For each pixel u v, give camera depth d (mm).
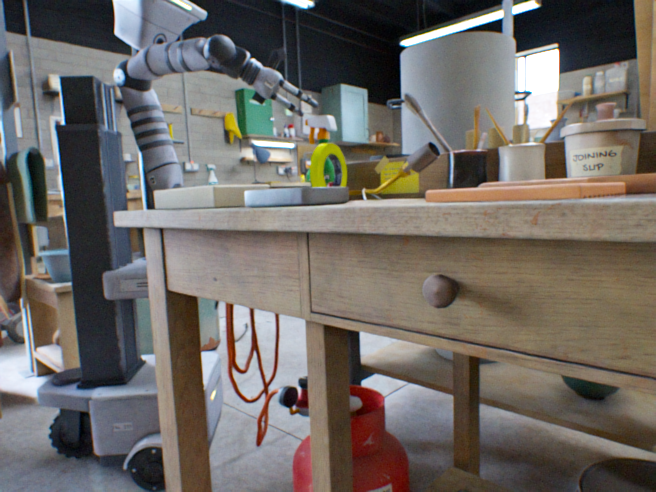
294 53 5302
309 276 619
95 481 1274
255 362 2161
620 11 4724
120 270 1264
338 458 669
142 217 835
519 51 5435
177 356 918
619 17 4735
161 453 1199
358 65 6135
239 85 4773
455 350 480
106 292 1254
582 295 391
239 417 1617
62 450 1379
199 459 966
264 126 4847
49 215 3172
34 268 3118
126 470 1321
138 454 1195
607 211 333
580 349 397
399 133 6682
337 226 514
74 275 1266
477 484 938
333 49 5771
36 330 2067
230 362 1129
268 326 2768
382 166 1154
